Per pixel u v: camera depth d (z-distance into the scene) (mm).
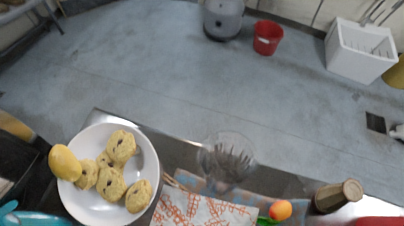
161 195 440
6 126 332
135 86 1736
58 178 403
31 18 2009
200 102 1667
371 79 1727
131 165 466
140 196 379
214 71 1820
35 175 486
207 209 427
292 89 1748
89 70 1832
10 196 380
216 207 430
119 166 448
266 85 1759
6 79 1792
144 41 2007
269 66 1867
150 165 451
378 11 1694
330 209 383
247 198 440
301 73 1842
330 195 372
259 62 1886
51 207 412
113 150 439
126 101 1665
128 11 2290
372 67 1630
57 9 2250
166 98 1681
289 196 441
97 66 1854
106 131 481
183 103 1660
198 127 1564
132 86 1736
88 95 1693
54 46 2028
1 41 1840
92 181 410
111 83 1753
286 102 1681
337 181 1354
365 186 1329
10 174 485
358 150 1471
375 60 1570
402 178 1361
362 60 1616
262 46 1836
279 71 1842
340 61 1723
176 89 1723
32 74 1826
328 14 1868
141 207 370
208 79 1777
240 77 1794
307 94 1727
